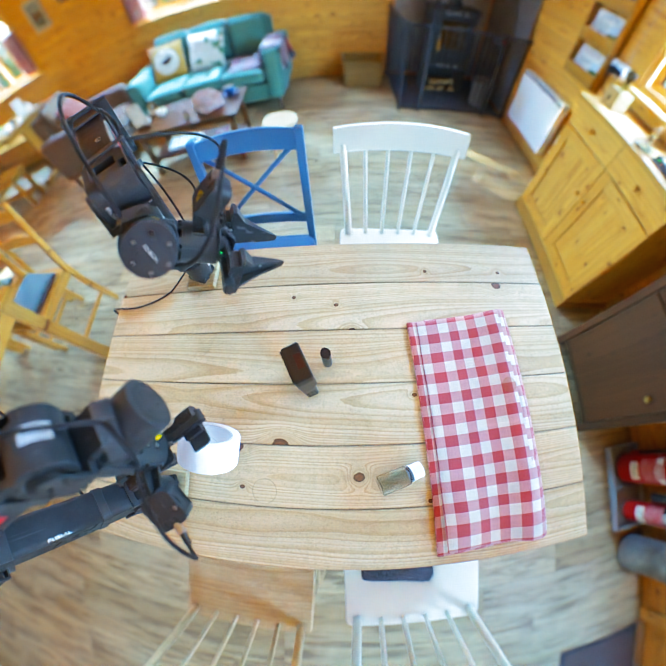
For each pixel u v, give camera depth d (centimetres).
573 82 117.9
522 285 62.0
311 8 189.0
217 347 61.2
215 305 65.3
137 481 23.0
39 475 14.3
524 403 48.2
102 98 28.5
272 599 63.5
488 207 167.3
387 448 51.3
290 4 184.5
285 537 46.3
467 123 208.5
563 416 49.9
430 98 226.2
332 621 92.2
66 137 166.3
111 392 58.8
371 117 215.0
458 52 184.1
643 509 81.6
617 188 85.0
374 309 62.1
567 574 88.1
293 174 188.7
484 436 48.9
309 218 101.0
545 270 144.4
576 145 102.9
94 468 19.1
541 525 39.8
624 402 85.6
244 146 77.0
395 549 44.2
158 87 205.3
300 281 66.0
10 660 71.3
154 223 23.4
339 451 51.7
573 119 99.7
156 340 63.1
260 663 84.9
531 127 163.3
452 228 161.5
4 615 83.6
